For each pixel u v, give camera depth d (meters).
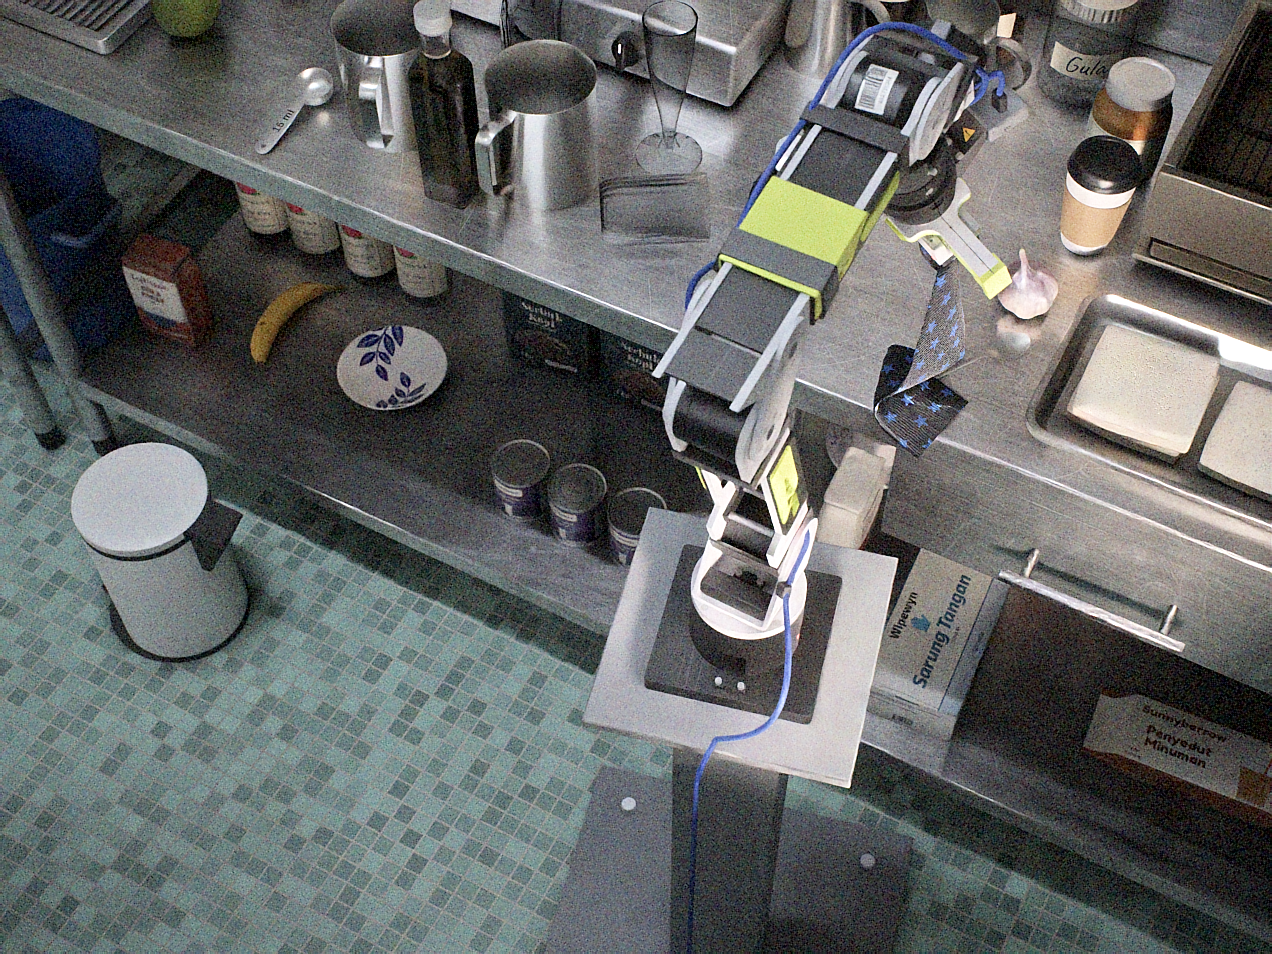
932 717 1.991
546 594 2.149
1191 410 1.456
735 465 1.155
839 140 1.136
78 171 2.593
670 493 2.241
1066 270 1.594
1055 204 1.646
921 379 1.477
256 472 2.294
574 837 2.168
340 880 2.136
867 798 2.198
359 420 2.316
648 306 1.570
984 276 1.269
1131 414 1.455
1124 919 2.100
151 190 2.863
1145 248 1.575
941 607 2.059
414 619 2.361
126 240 2.501
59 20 1.782
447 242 1.623
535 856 2.153
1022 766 2.005
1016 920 2.100
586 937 2.076
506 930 2.096
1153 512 1.431
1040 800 1.979
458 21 1.812
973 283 1.585
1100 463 1.437
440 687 2.298
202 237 2.797
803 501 1.296
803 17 1.709
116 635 2.348
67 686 2.301
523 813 2.188
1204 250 1.528
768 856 1.695
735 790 1.594
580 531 2.164
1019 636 2.110
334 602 2.378
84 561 2.421
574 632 2.348
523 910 2.111
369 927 2.099
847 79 1.151
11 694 2.295
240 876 2.139
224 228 2.532
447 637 2.344
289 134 1.709
